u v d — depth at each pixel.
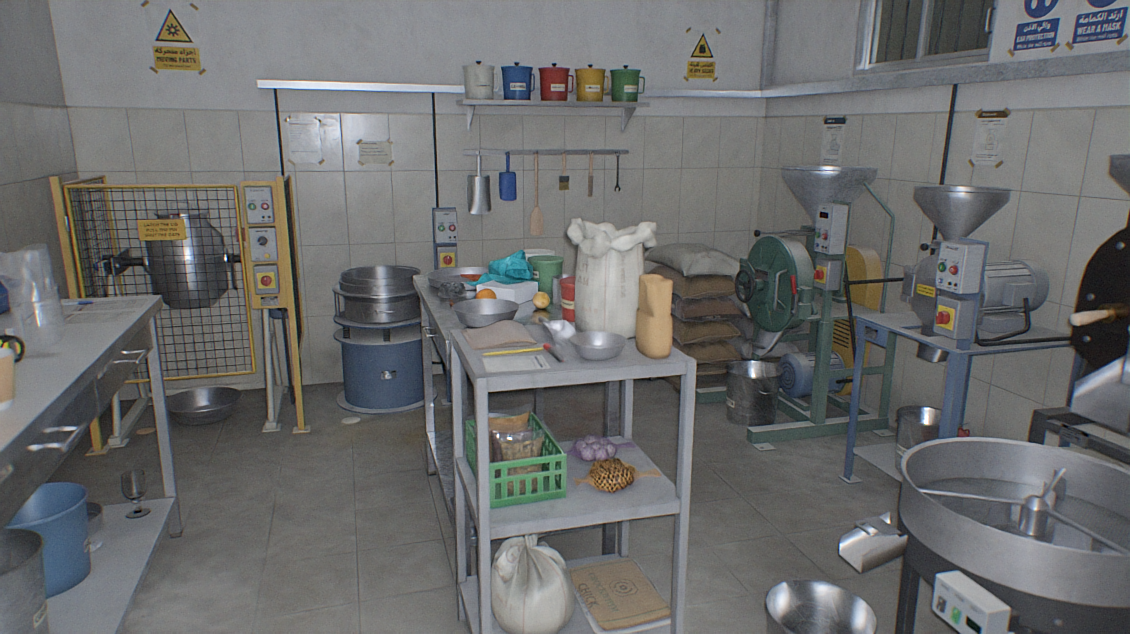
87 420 1.910
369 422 3.826
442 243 3.866
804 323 4.497
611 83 4.340
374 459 3.405
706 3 4.500
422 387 4.087
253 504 3.005
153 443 3.576
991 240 3.183
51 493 2.308
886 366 3.678
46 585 2.149
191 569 2.573
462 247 4.440
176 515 2.748
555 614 2.009
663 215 4.744
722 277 4.299
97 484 3.176
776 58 4.614
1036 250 2.986
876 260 3.733
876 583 2.514
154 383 2.621
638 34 4.431
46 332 2.134
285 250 3.490
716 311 4.288
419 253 4.378
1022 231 3.040
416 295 4.158
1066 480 1.985
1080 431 2.085
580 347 1.815
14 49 3.199
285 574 2.541
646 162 4.630
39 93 3.422
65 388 1.694
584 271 1.995
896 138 3.675
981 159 3.206
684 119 4.632
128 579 2.242
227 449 3.509
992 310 2.862
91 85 3.751
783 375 3.940
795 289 3.477
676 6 4.454
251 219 3.348
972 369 3.320
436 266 3.874
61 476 3.249
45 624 1.949
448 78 4.196
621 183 4.617
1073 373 2.761
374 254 4.310
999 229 3.142
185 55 3.827
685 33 4.507
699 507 2.993
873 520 1.922
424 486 3.153
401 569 2.568
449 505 2.583
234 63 3.894
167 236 3.336
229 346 4.213
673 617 2.027
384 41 4.062
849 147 4.009
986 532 1.656
